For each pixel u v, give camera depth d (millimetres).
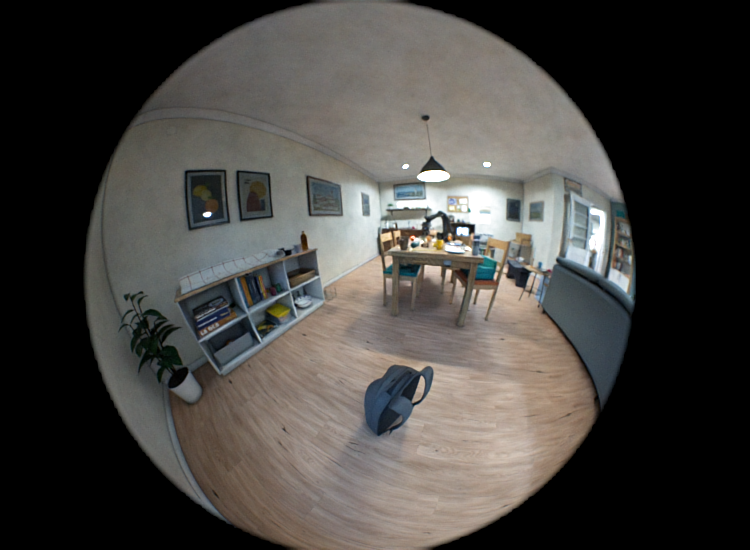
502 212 2811
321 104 956
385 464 387
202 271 844
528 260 2399
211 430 373
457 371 847
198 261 875
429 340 1214
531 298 1435
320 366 1047
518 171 1785
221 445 318
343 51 329
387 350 1175
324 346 1265
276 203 1546
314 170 1967
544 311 1060
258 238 1426
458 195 3311
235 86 357
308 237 2124
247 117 802
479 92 495
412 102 931
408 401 385
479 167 2307
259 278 1223
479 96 547
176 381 440
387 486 275
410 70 497
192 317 819
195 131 463
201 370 787
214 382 727
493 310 1425
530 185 1871
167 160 368
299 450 446
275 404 699
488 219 3096
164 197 474
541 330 864
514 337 949
